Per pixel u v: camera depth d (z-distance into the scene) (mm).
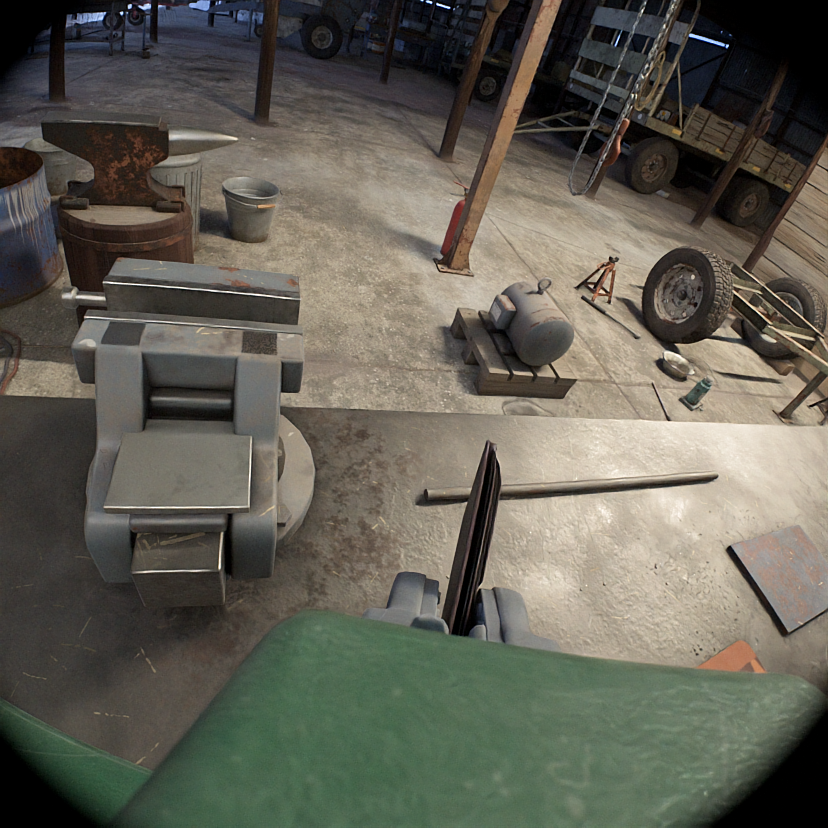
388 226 2863
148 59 5364
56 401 364
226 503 226
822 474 596
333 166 3487
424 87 8820
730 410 2312
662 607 370
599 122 6450
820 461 621
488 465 119
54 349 1436
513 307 1781
